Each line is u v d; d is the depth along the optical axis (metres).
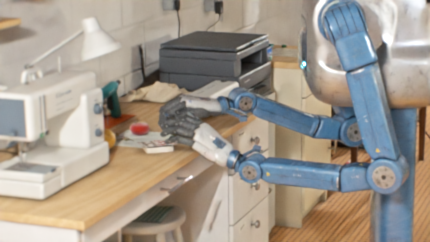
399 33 3.159
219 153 3.255
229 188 3.854
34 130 2.862
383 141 3.062
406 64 3.155
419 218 4.981
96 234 2.848
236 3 5.516
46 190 2.899
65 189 3.003
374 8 3.153
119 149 3.434
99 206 2.851
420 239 4.697
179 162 3.300
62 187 2.989
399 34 3.160
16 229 2.815
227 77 4.255
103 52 3.259
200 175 3.876
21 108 2.839
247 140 3.962
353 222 4.922
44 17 3.698
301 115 3.573
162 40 4.663
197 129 3.269
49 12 3.728
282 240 4.680
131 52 4.377
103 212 2.830
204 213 3.907
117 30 4.241
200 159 3.525
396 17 3.148
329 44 3.170
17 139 2.873
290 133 4.749
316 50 3.183
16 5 3.522
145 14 4.477
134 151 3.410
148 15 4.506
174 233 3.742
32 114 2.847
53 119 3.149
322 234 4.759
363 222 4.922
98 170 3.193
